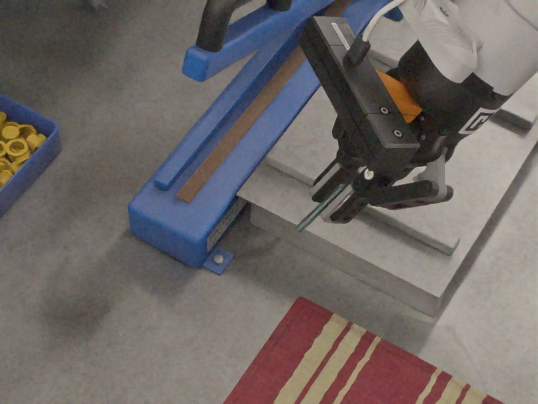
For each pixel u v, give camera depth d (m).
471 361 1.093
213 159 1.146
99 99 1.248
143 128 1.228
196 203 1.121
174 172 1.126
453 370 1.087
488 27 0.856
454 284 1.137
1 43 1.286
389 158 0.845
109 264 1.137
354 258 1.116
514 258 1.156
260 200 1.122
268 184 1.133
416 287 1.078
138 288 1.123
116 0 1.326
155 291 1.122
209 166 1.141
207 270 1.137
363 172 0.945
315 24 0.894
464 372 1.086
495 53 0.860
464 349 1.099
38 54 1.279
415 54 0.896
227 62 1.038
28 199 1.175
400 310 1.120
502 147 1.167
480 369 1.088
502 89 0.879
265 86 1.199
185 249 1.116
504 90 0.880
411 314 1.118
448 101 0.882
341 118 0.872
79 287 1.122
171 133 1.226
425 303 1.107
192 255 1.118
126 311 1.109
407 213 1.104
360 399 1.066
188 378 1.073
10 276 1.126
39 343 1.088
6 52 1.279
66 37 1.294
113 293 1.119
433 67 0.881
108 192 1.183
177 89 1.259
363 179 0.944
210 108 1.185
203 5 1.326
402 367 1.085
